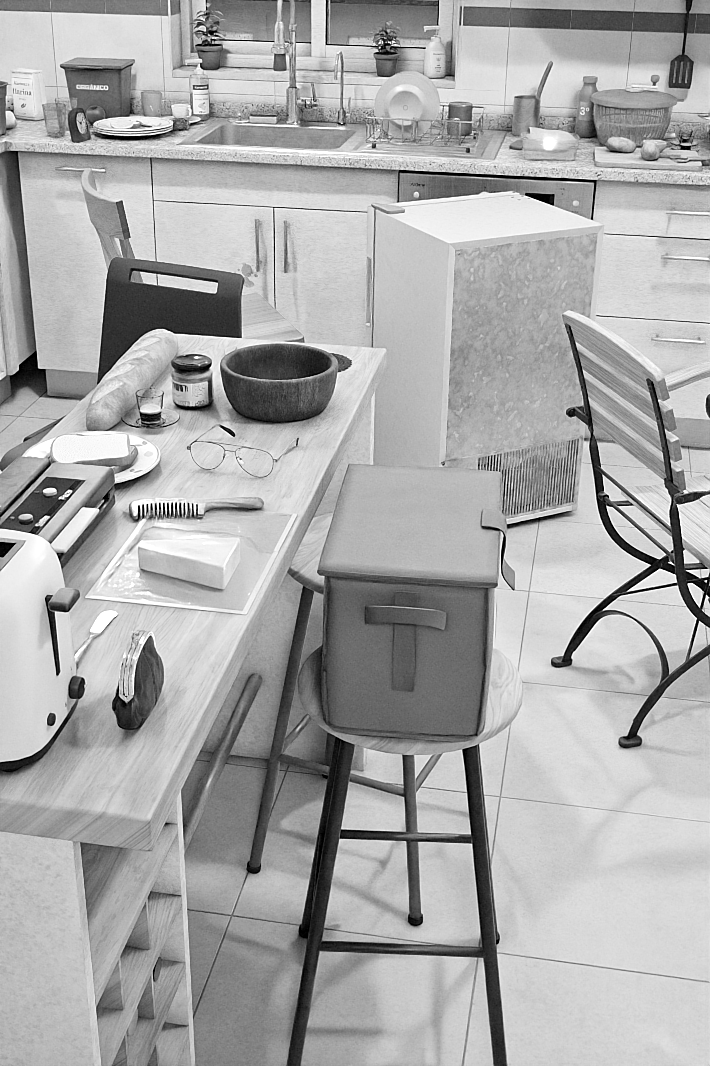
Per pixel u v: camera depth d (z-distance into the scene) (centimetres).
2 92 438.2
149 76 481.5
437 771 288.4
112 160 437.7
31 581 129.7
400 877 258.2
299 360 227.5
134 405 222.5
